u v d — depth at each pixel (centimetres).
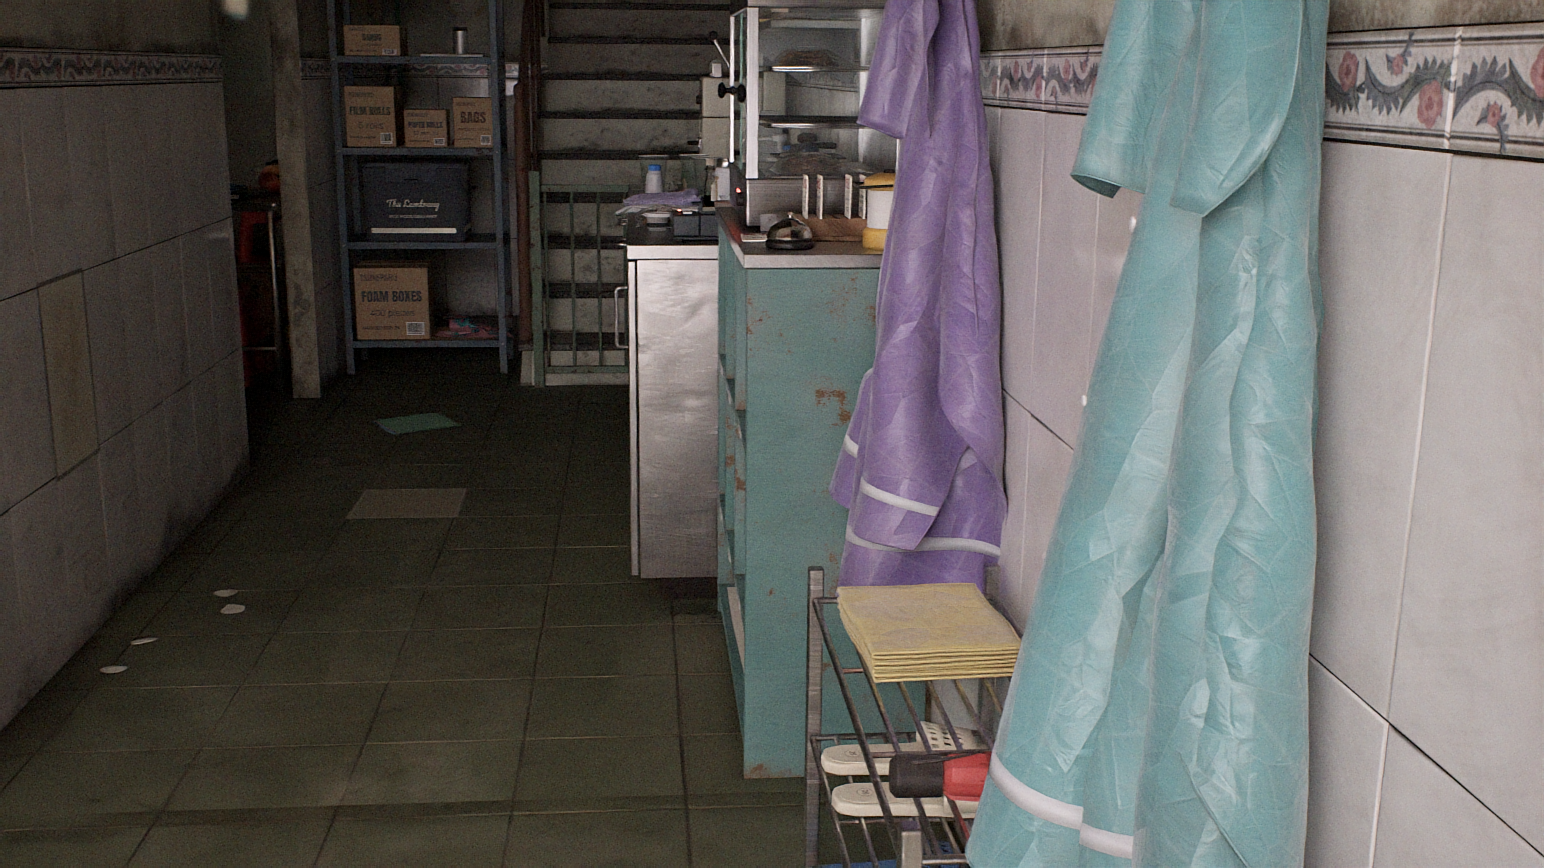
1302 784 110.3
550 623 349.7
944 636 190.4
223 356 449.2
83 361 335.2
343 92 639.7
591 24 773.6
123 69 363.0
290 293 575.5
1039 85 196.6
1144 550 116.5
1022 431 208.6
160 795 265.6
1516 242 91.2
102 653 329.4
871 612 198.2
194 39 423.1
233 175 1032.8
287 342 680.2
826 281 254.0
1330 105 114.5
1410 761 104.5
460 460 494.2
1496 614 93.7
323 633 342.3
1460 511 97.7
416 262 643.7
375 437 523.8
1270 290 107.8
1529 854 90.6
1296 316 107.6
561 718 298.6
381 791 267.8
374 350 684.7
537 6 707.1
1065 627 120.2
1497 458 93.4
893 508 218.8
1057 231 190.2
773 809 262.7
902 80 218.8
